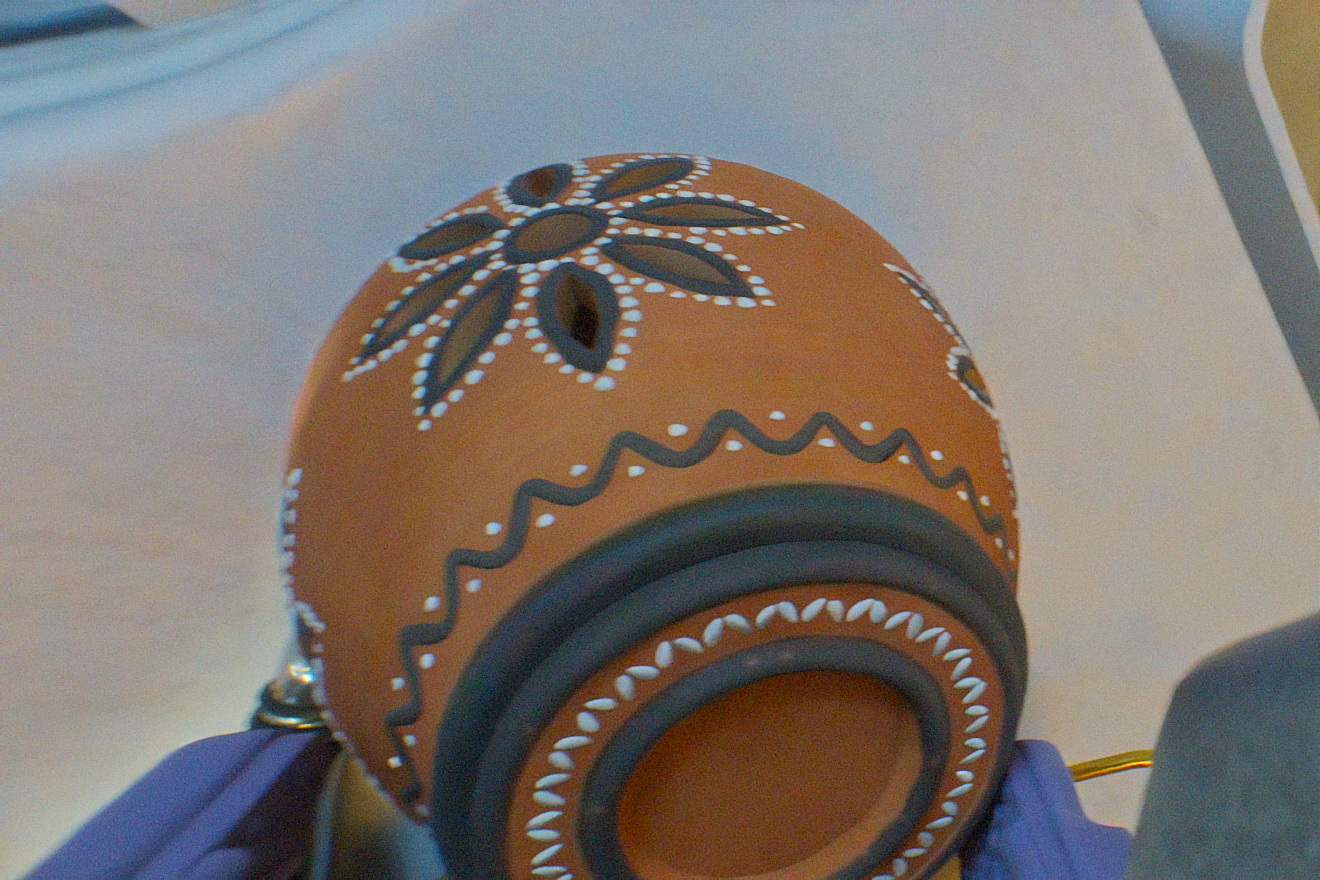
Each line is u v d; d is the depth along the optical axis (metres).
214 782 0.120
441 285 0.152
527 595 0.119
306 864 0.214
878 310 0.167
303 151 0.184
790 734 0.135
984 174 0.254
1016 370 0.279
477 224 0.160
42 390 0.182
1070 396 0.292
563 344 0.138
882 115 0.237
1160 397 0.308
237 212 0.183
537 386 0.134
